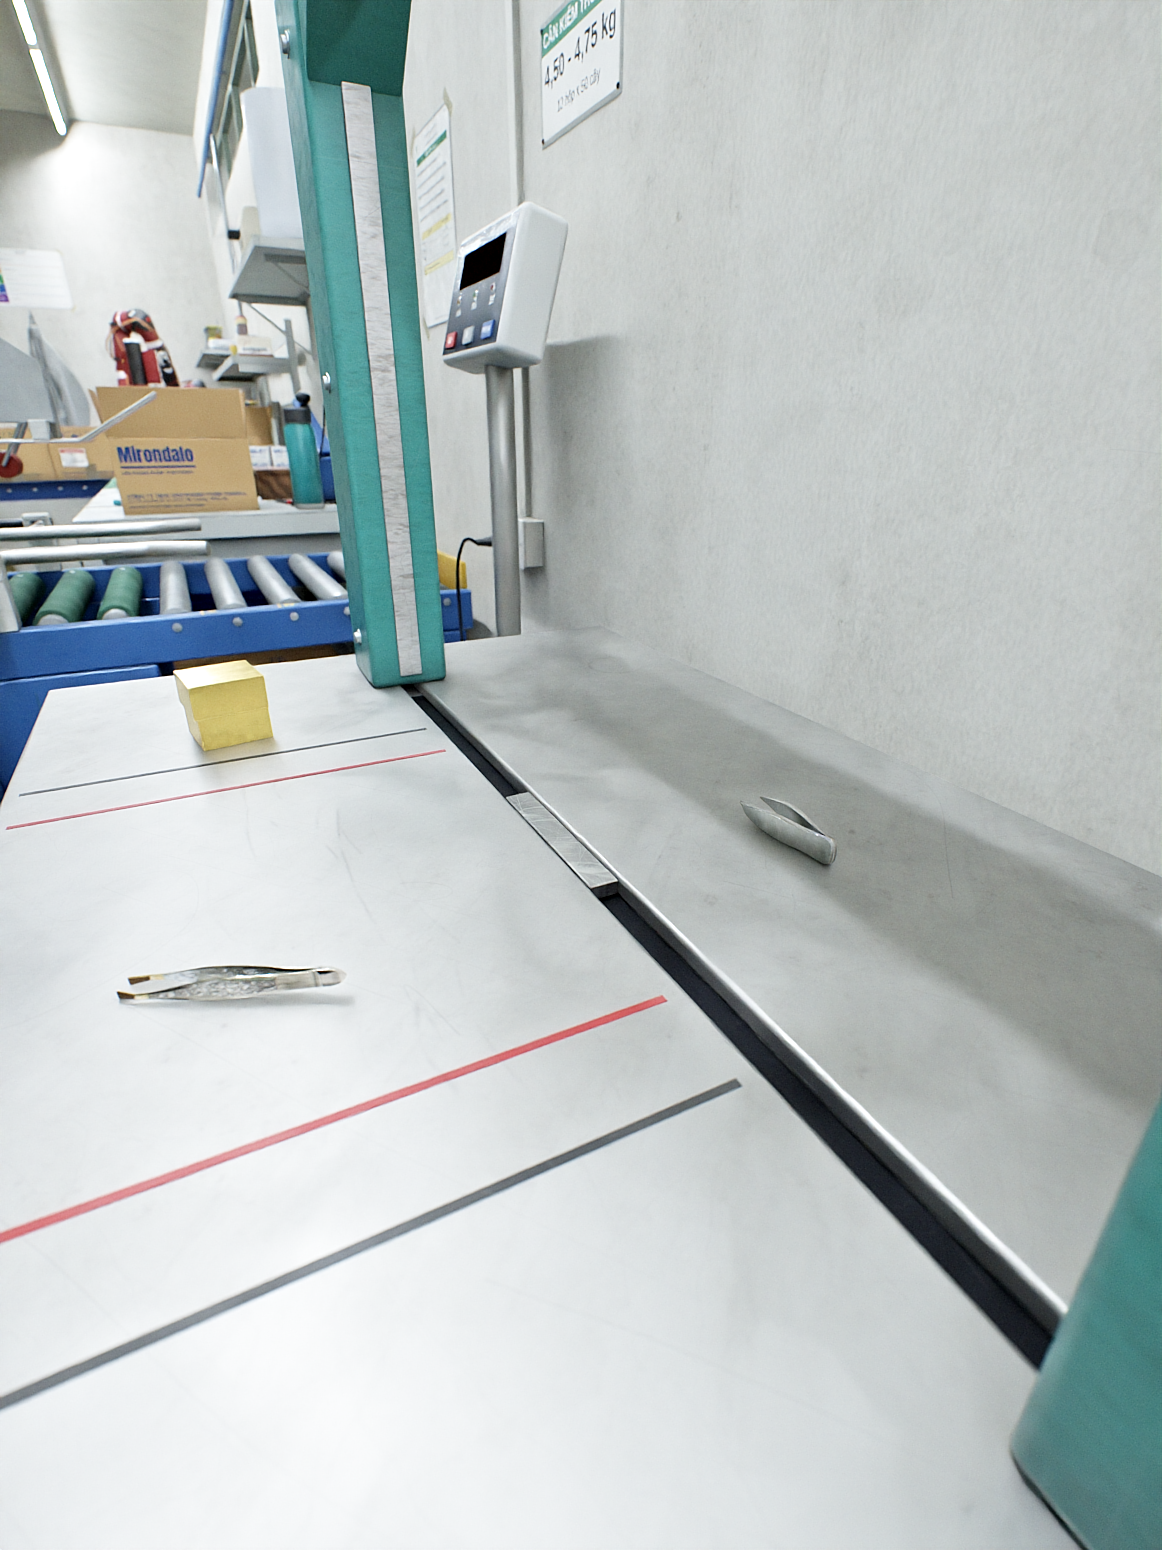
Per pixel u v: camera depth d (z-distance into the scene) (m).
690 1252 0.218
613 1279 0.211
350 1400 0.185
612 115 0.842
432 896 0.384
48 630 1.143
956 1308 0.204
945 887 0.393
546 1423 0.181
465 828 0.450
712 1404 0.184
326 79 0.513
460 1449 0.176
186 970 0.320
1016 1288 0.216
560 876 0.402
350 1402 0.184
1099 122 0.434
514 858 0.419
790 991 0.320
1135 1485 0.144
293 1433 0.179
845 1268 0.214
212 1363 0.192
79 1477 0.171
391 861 0.416
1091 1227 0.225
